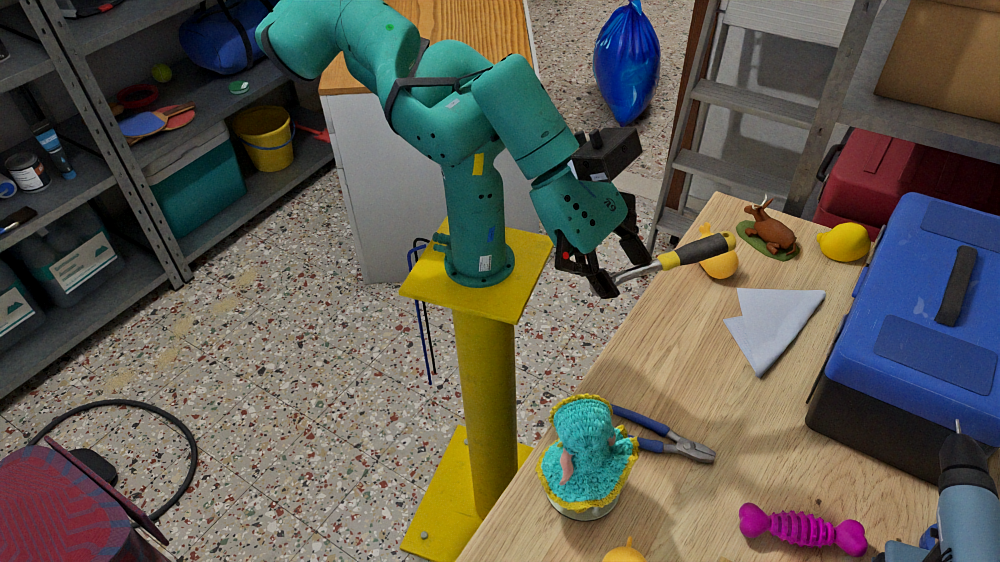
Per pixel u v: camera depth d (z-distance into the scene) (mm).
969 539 676
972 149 1140
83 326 2282
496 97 785
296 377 2227
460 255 1171
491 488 1702
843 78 1180
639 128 3144
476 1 2314
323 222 2764
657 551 902
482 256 1160
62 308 2343
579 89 3400
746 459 989
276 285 2525
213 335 2367
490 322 1264
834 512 931
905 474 966
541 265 1226
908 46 1161
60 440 2097
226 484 1972
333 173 2992
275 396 2179
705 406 1054
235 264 2611
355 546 1830
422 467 1984
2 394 2125
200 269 2599
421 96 1021
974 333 906
